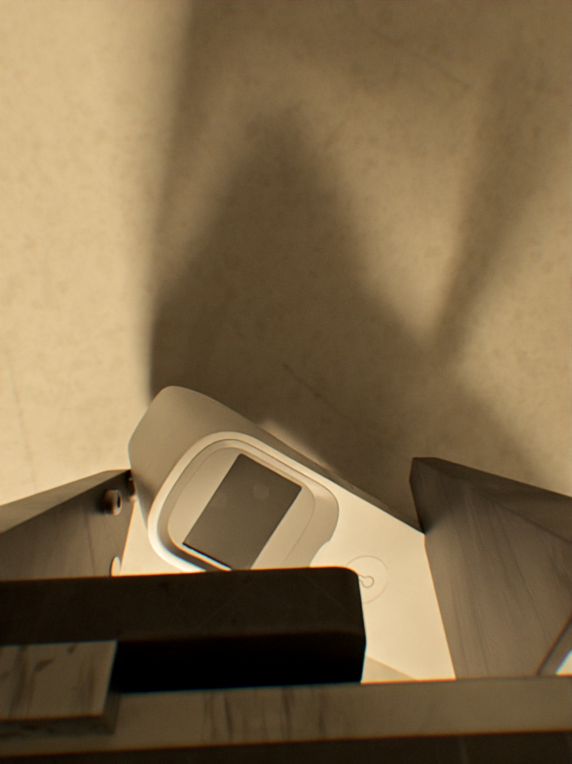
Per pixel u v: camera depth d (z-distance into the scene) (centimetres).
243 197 17.6
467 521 11.4
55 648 5.6
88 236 17.6
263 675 6.3
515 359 18.2
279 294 17.9
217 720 5.5
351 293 17.9
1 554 8.8
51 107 17.3
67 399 18.0
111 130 17.4
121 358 18.0
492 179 17.7
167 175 17.5
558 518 8.5
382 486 18.5
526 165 17.7
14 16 17.0
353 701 5.6
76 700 5.2
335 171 17.6
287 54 17.3
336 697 5.7
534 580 8.3
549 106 17.6
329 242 17.8
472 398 18.3
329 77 17.4
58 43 17.1
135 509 18.4
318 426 18.3
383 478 18.5
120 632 5.7
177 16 17.1
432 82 17.4
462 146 17.6
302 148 17.5
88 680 5.3
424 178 17.7
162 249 17.7
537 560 8.2
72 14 17.1
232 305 17.9
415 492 16.0
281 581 6.0
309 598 5.9
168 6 17.1
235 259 17.8
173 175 17.5
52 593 6.0
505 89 17.5
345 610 5.8
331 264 17.8
